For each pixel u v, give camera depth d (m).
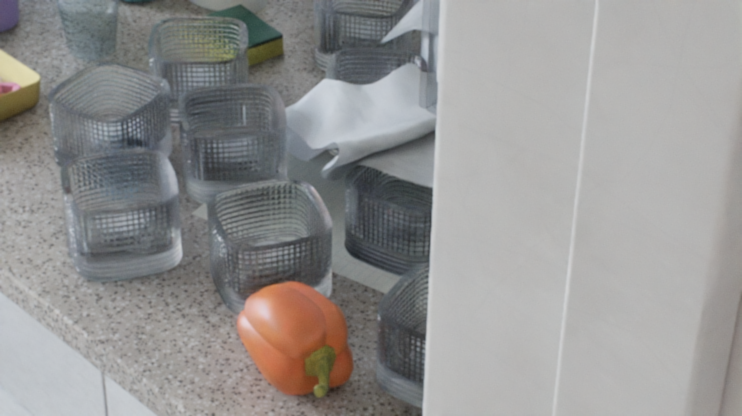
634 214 0.315
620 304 0.327
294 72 1.683
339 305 1.375
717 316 0.314
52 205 1.484
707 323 0.313
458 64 0.362
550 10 0.327
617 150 0.311
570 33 0.325
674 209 0.306
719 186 0.296
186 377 1.297
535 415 0.380
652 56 0.296
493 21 0.340
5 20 1.731
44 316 1.381
